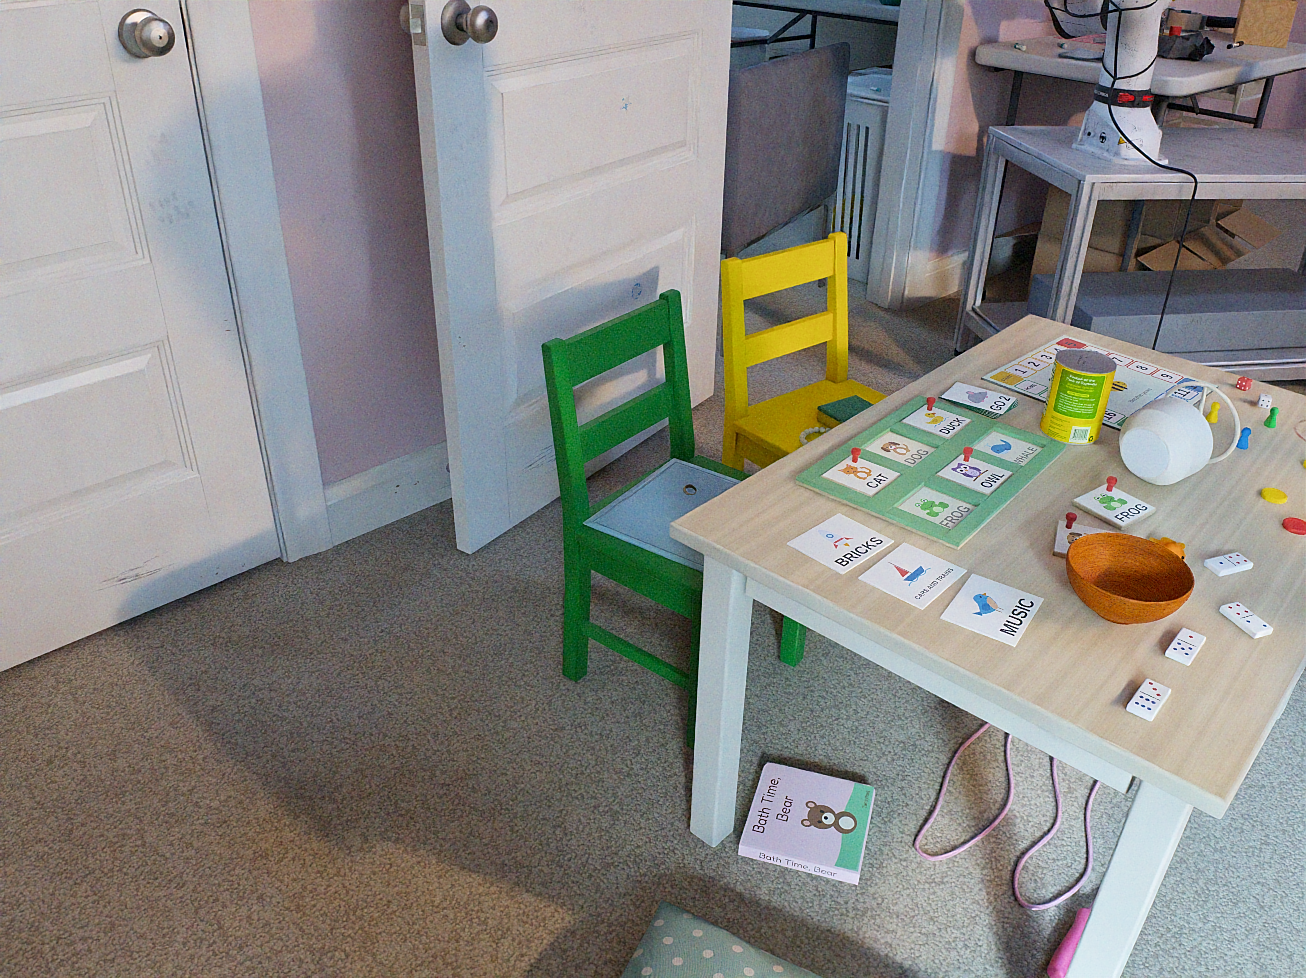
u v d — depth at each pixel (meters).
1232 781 0.832
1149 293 2.560
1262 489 1.229
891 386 2.648
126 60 1.426
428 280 1.923
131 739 1.537
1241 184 2.202
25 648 1.652
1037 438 1.321
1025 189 3.355
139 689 1.632
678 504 1.565
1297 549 1.129
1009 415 1.398
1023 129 2.508
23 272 1.450
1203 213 3.182
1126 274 2.679
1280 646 0.983
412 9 1.480
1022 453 1.298
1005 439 1.329
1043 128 2.527
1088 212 2.178
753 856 1.375
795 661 1.705
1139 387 1.476
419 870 1.350
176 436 1.709
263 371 1.752
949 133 2.924
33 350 1.490
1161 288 2.594
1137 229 2.774
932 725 1.599
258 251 1.661
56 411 1.549
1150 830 0.904
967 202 3.135
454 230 1.654
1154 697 0.908
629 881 1.343
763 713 1.617
